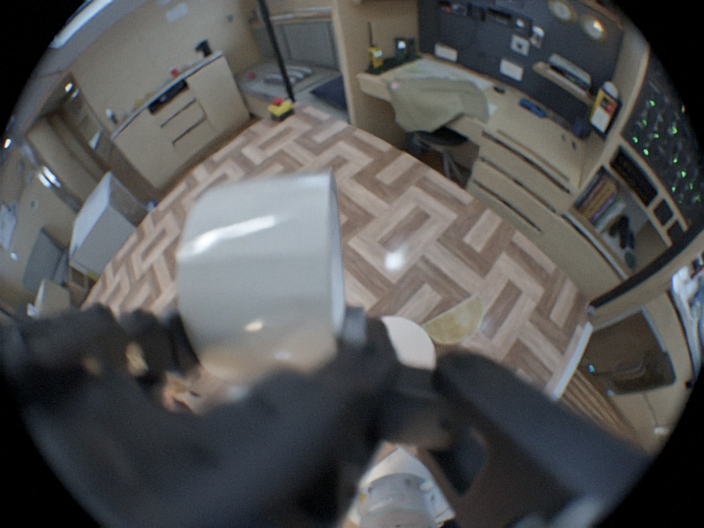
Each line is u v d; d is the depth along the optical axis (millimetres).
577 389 886
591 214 630
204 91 1695
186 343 65
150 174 1801
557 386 363
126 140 1381
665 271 295
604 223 588
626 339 528
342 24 748
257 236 68
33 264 957
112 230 898
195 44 1486
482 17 647
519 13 500
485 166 915
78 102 2003
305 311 64
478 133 820
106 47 698
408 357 233
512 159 777
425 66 1022
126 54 966
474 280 501
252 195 77
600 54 320
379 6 751
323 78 1654
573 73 472
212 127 2051
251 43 1925
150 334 51
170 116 1605
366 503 277
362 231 586
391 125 1514
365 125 1344
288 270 65
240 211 72
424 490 286
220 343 67
